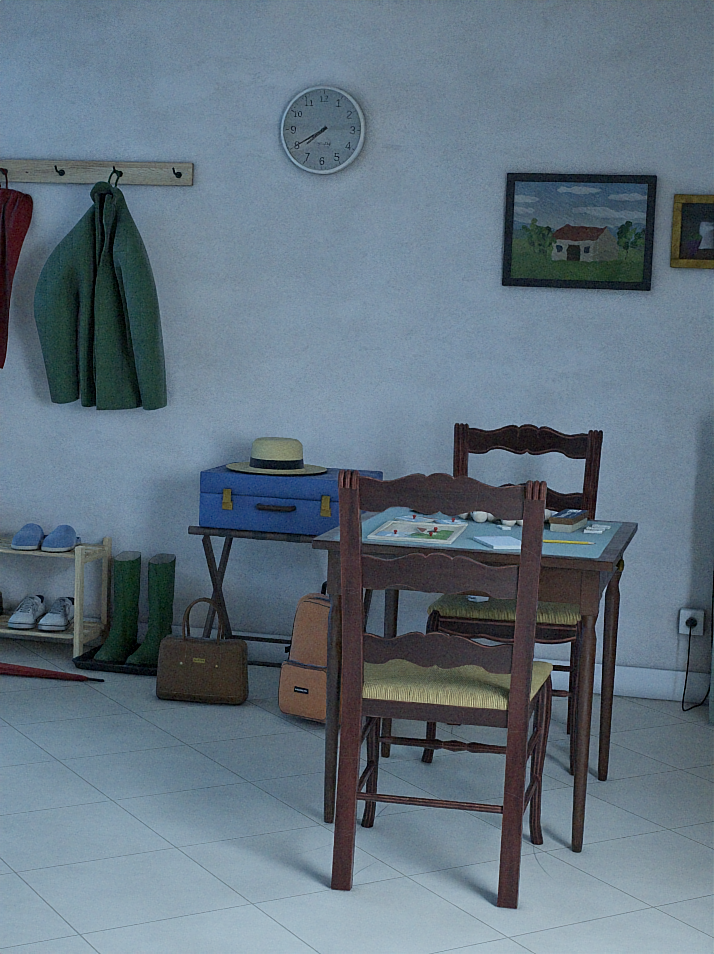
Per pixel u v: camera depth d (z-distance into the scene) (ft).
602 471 18.202
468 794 14.487
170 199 19.141
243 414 19.175
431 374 18.575
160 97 19.051
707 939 11.359
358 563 11.857
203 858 12.603
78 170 19.326
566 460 18.290
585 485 16.245
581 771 12.968
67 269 18.840
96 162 19.261
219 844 12.936
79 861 12.437
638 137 17.756
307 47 18.563
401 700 11.994
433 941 11.143
